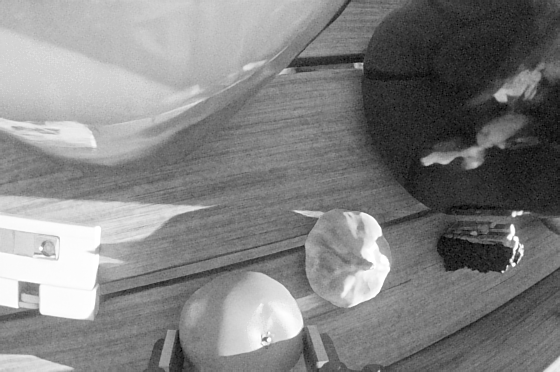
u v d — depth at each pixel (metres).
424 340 0.285
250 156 0.243
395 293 0.275
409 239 0.280
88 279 0.189
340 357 0.260
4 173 0.191
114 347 0.211
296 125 0.253
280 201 0.248
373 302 0.269
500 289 0.316
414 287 0.281
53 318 0.199
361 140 0.269
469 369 0.239
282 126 0.250
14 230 0.177
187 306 0.199
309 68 0.726
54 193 0.203
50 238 0.178
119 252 0.215
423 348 0.285
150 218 0.222
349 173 0.265
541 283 0.338
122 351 0.213
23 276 0.176
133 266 0.218
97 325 0.208
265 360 0.193
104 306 0.210
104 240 0.212
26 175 0.197
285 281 0.248
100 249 0.211
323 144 0.259
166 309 0.223
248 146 0.242
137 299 0.217
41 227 0.179
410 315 0.280
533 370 0.207
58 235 0.184
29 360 0.192
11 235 0.176
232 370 0.186
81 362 0.204
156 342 0.200
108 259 0.213
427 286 0.286
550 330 0.246
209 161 0.234
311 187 0.255
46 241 0.178
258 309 0.196
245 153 0.242
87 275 0.189
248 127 0.242
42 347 0.195
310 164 0.256
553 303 0.287
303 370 0.251
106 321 0.210
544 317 0.270
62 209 0.204
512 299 0.328
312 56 0.258
